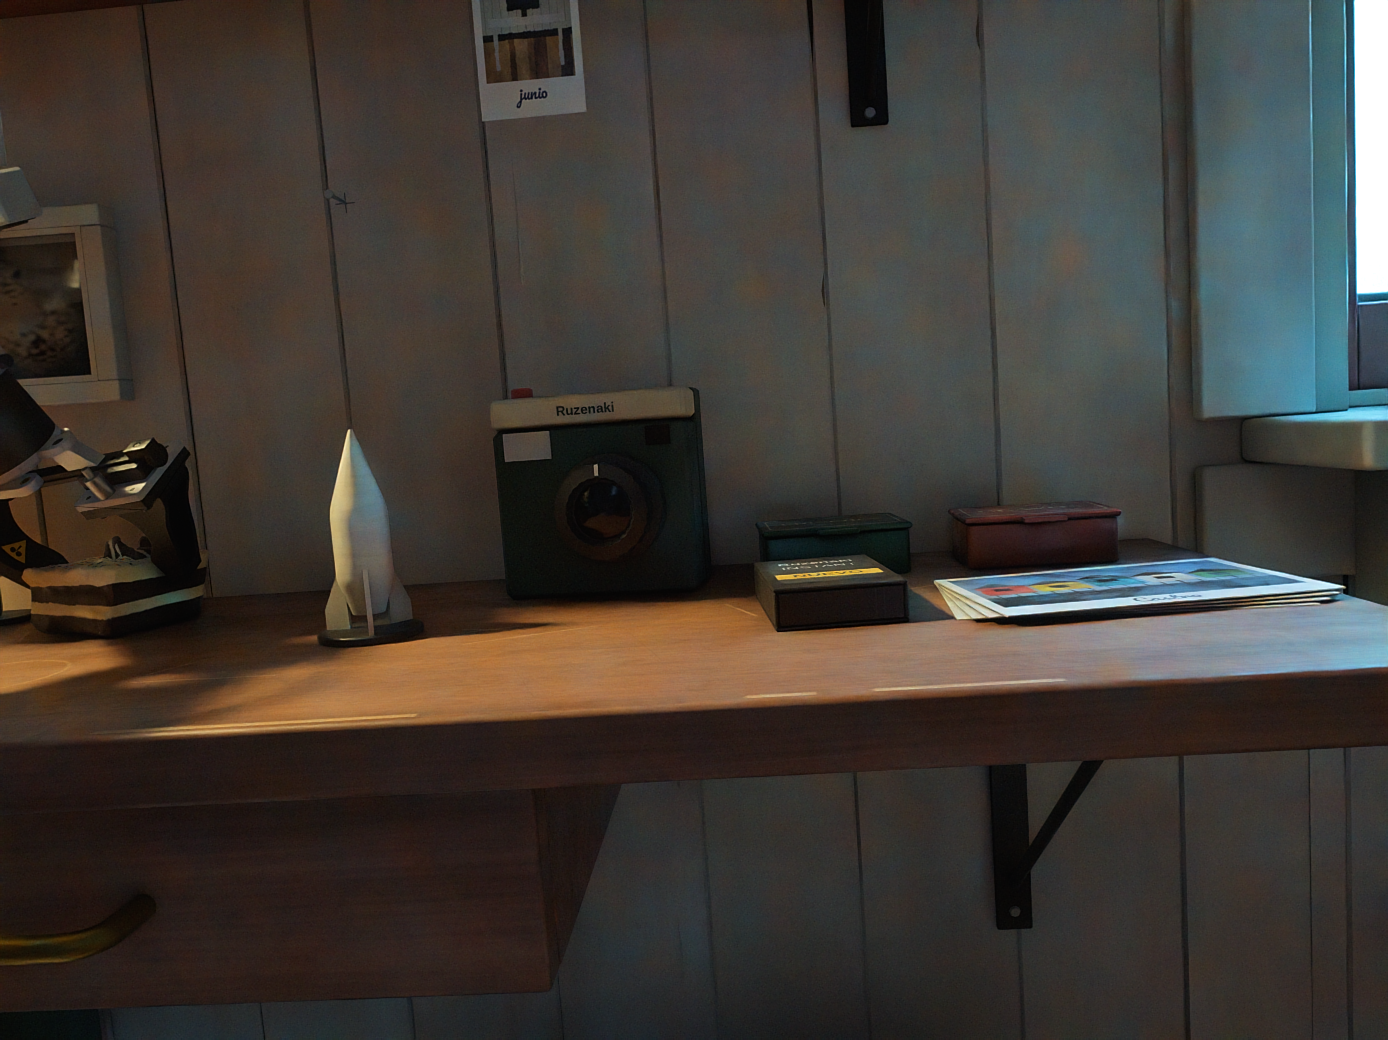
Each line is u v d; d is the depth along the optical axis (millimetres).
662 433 564
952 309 657
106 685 441
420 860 376
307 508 695
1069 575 511
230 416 691
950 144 647
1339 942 685
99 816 382
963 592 485
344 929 381
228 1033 738
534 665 420
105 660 498
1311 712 332
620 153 659
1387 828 674
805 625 451
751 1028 714
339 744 353
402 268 674
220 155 674
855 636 431
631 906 710
